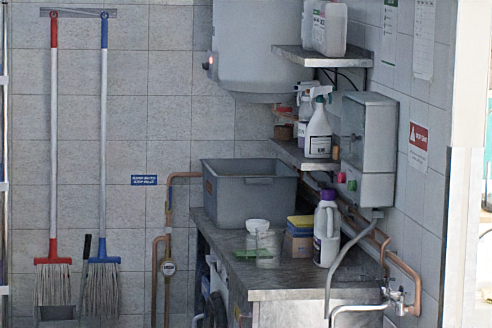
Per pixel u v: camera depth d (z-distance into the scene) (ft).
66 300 19.905
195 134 20.167
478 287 15.602
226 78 18.727
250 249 17.638
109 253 20.236
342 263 17.022
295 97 20.343
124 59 19.798
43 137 19.778
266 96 18.789
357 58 16.469
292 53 16.924
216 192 18.691
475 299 15.229
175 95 20.018
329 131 16.774
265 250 17.409
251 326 15.781
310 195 19.705
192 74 20.010
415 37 14.785
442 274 13.908
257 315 15.730
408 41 15.044
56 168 19.886
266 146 20.389
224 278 18.105
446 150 13.776
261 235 18.290
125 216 20.186
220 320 17.936
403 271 15.247
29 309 20.163
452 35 13.545
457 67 13.485
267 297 15.674
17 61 19.531
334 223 16.840
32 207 19.919
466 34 13.445
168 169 20.183
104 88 19.601
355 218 17.261
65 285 19.885
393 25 15.589
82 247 20.149
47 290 19.866
